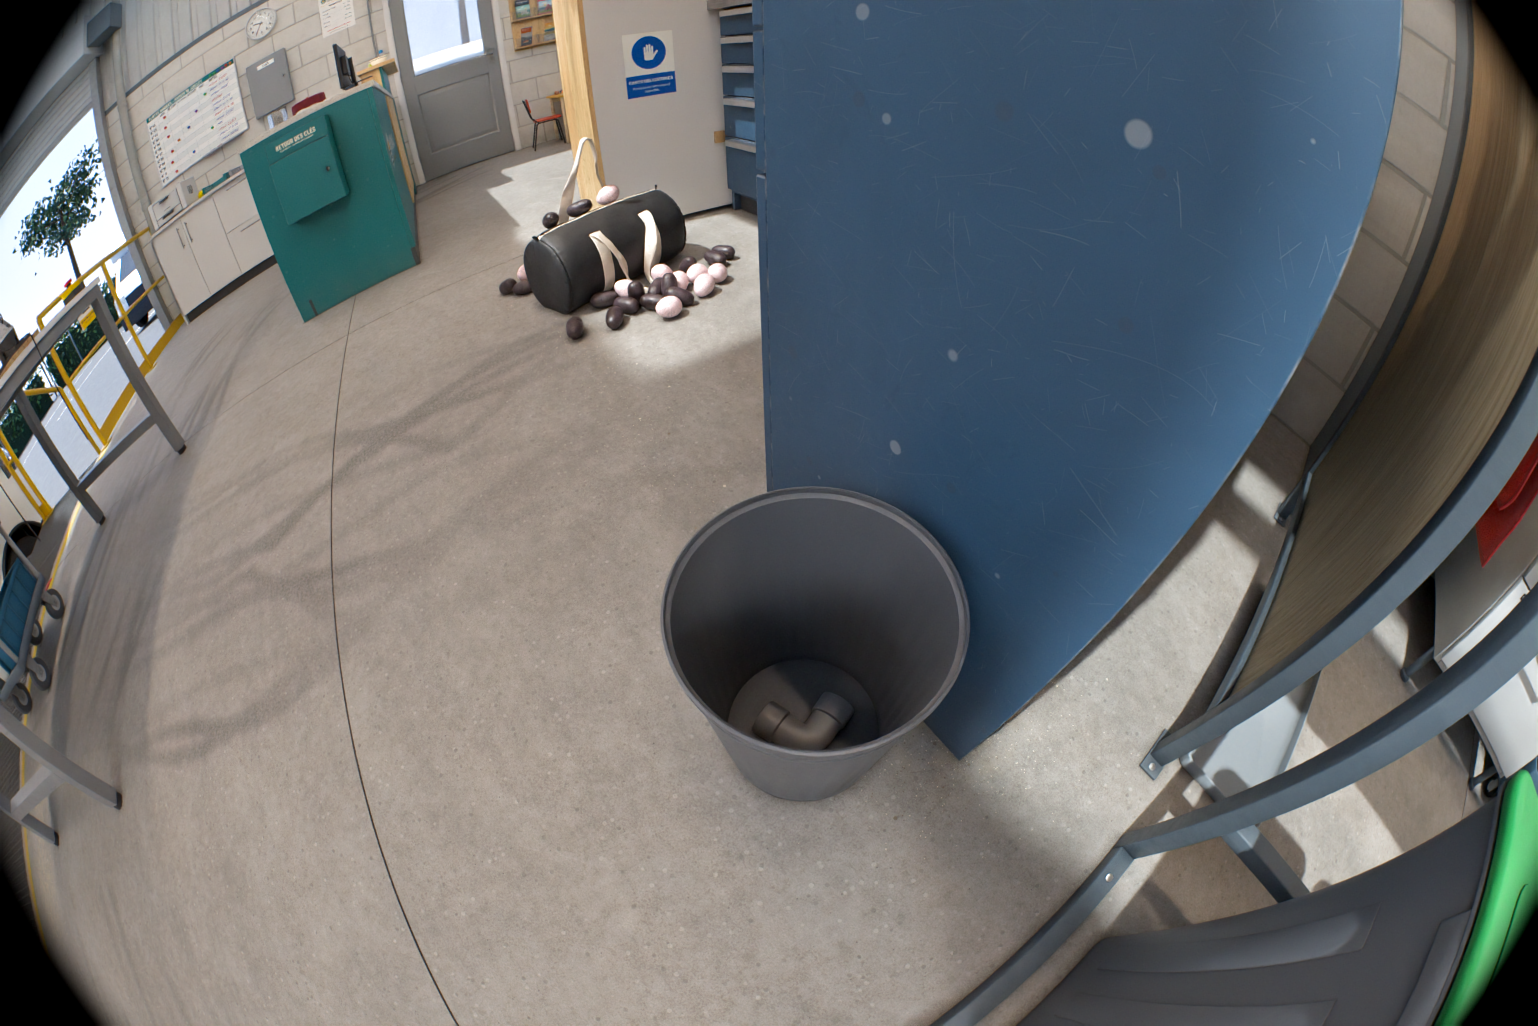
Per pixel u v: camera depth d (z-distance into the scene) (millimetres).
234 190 1999
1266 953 164
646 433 1046
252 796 491
